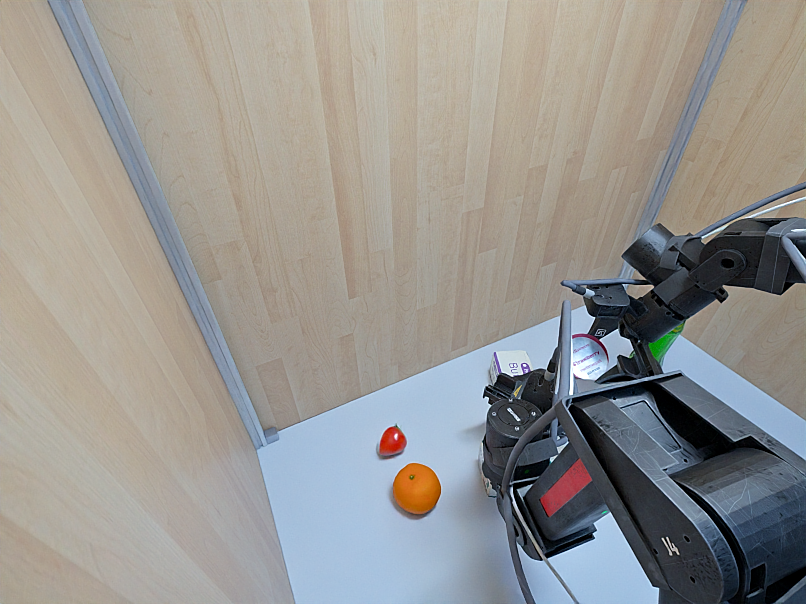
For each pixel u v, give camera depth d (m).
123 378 0.195
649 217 0.828
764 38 0.603
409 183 0.548
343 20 0.406
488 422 0.469
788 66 0.589
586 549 0.563
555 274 0.823
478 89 0.515
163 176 0.413
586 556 0.557
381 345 0.708
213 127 0.408
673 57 0.632
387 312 0.669
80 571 0.113
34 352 0.127
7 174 0.149
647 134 0.707
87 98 0.321
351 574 0.547
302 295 0.573
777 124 0.619
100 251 0.225
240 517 0.362
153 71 0.363
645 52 0.601
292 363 0.638
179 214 0.440
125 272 0.260
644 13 0.562
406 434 0.704
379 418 0.729
